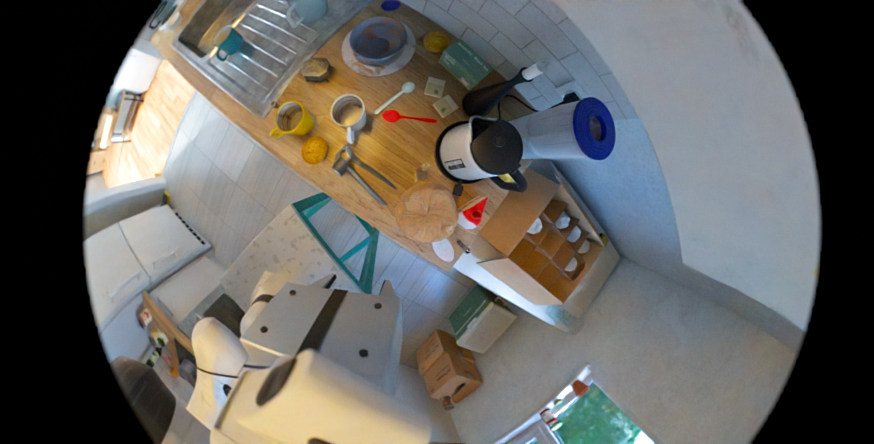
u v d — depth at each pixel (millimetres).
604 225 1084
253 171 1159
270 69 409
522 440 1001
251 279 534
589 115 337
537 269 890
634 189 627
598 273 1169
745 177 51
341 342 126
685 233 150
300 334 122
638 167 525
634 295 1026
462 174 550
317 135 514
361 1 414
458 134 482
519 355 1455
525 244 885
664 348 695
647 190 569
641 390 660
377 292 1634
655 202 575
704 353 474
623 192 699
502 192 698
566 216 847
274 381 59
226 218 1155
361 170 573
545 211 904
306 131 481
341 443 52
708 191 92
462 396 1461
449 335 1866
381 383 110
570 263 922
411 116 570
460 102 593
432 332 1850
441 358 1589
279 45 391
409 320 1769
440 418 1395
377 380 109
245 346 100
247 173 1146
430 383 1470
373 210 609
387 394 71
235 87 377
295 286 169
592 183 832
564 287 958
